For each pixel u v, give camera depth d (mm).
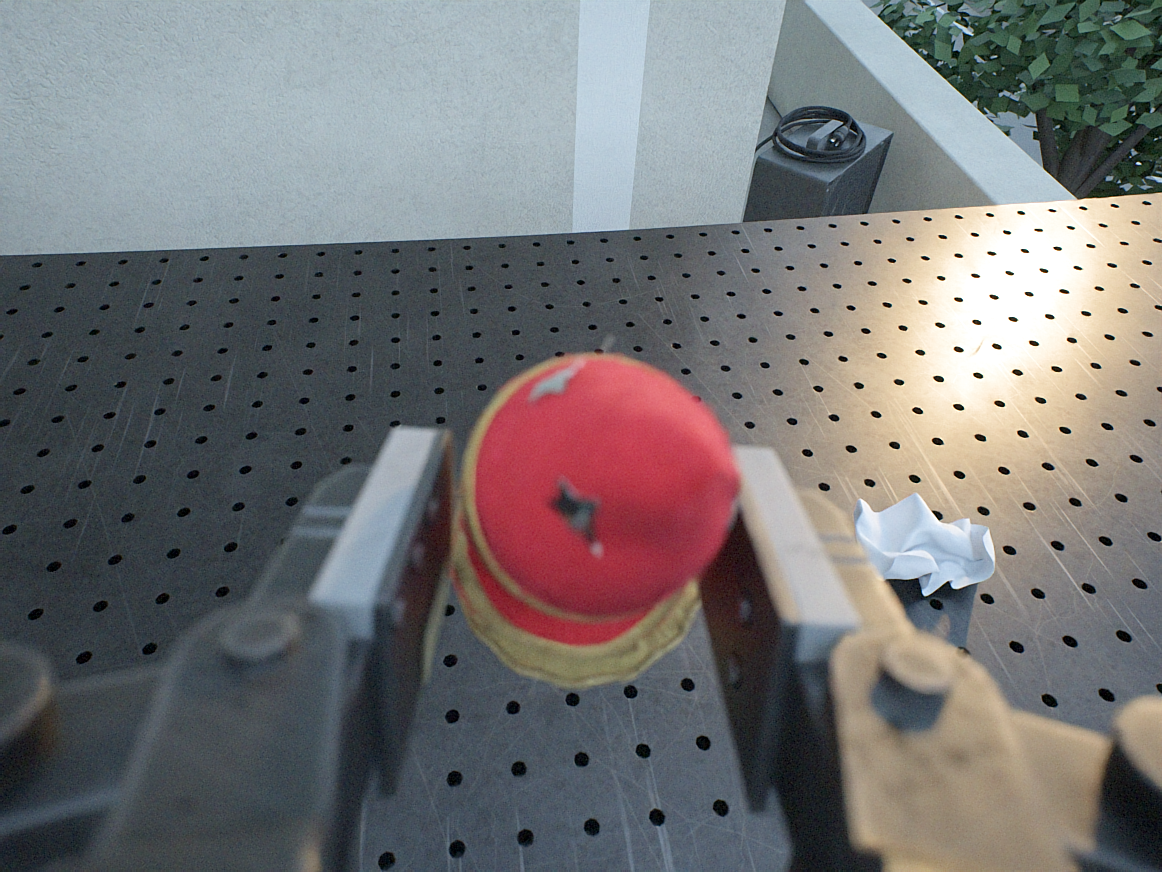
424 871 302
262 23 697
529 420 80
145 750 53
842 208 1735
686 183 856
